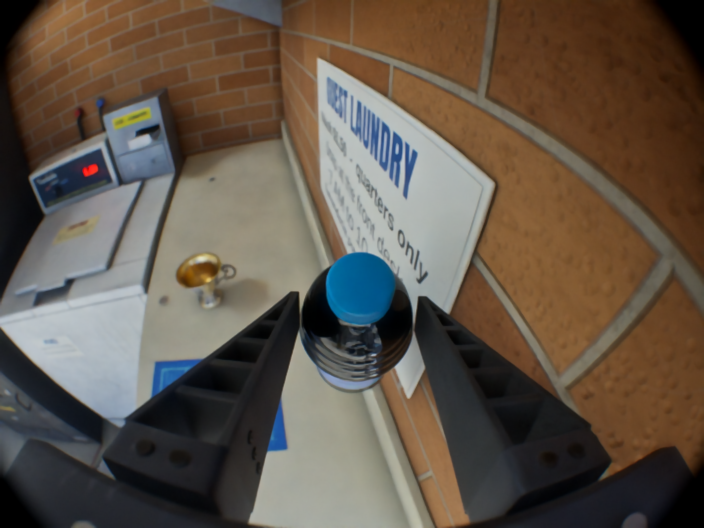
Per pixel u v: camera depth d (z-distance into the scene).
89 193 0.876
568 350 0.098
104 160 0.824
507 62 0.096
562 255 0.097
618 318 0.073
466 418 0.071
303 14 0.451
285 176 0.954
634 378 0.065
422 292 0.220
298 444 0.414
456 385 0.082
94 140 0.809
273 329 0.101
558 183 0.092
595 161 0.073
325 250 0.595
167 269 0.662
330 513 0.338
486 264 0.148
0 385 0.513
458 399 0.079
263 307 0.597
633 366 0.066
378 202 0.276
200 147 1.140
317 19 0.363
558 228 0.097
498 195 0.128
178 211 0.828
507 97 0.104
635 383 0.064
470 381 0.074
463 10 0.106
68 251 0.646
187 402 0.064
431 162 0.172
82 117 0.824
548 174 0.096
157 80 0.878
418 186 0.195
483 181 0.131
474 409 0.067
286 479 0.373
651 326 0.060
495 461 0.051
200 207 0.839
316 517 0.333
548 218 0.101
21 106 0.605
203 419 0.066
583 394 0.089
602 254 0.078
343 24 0.267
